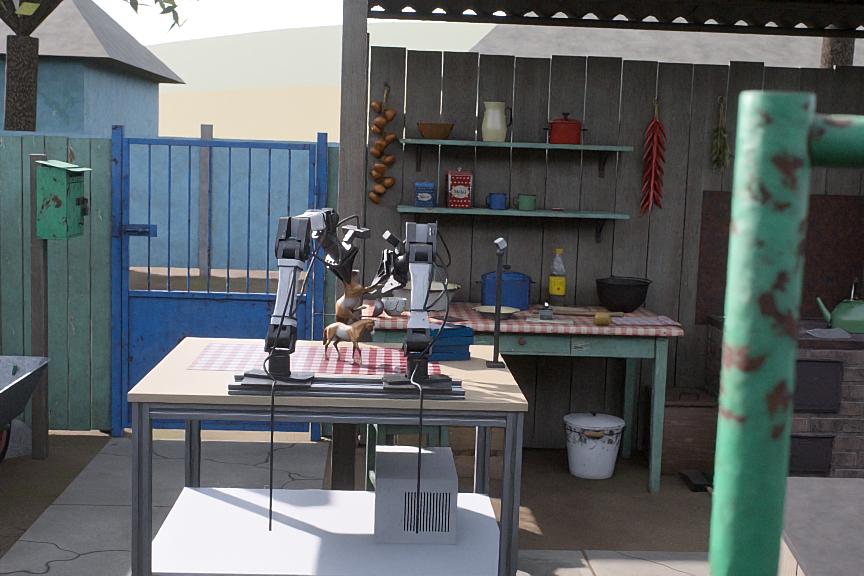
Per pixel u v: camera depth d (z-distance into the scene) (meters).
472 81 5.442
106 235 5.587
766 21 5.417
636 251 5.581
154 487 4.865
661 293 5.612
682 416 5.301
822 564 2.293
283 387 3.193
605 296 5.338
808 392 4.950
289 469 5.207
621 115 5.496
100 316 5.633
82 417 5.691
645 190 5.546
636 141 5.515
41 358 4.933
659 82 5.485
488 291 5.313
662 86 5.488
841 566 2.290
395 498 3.580
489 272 5.385
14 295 5.600
